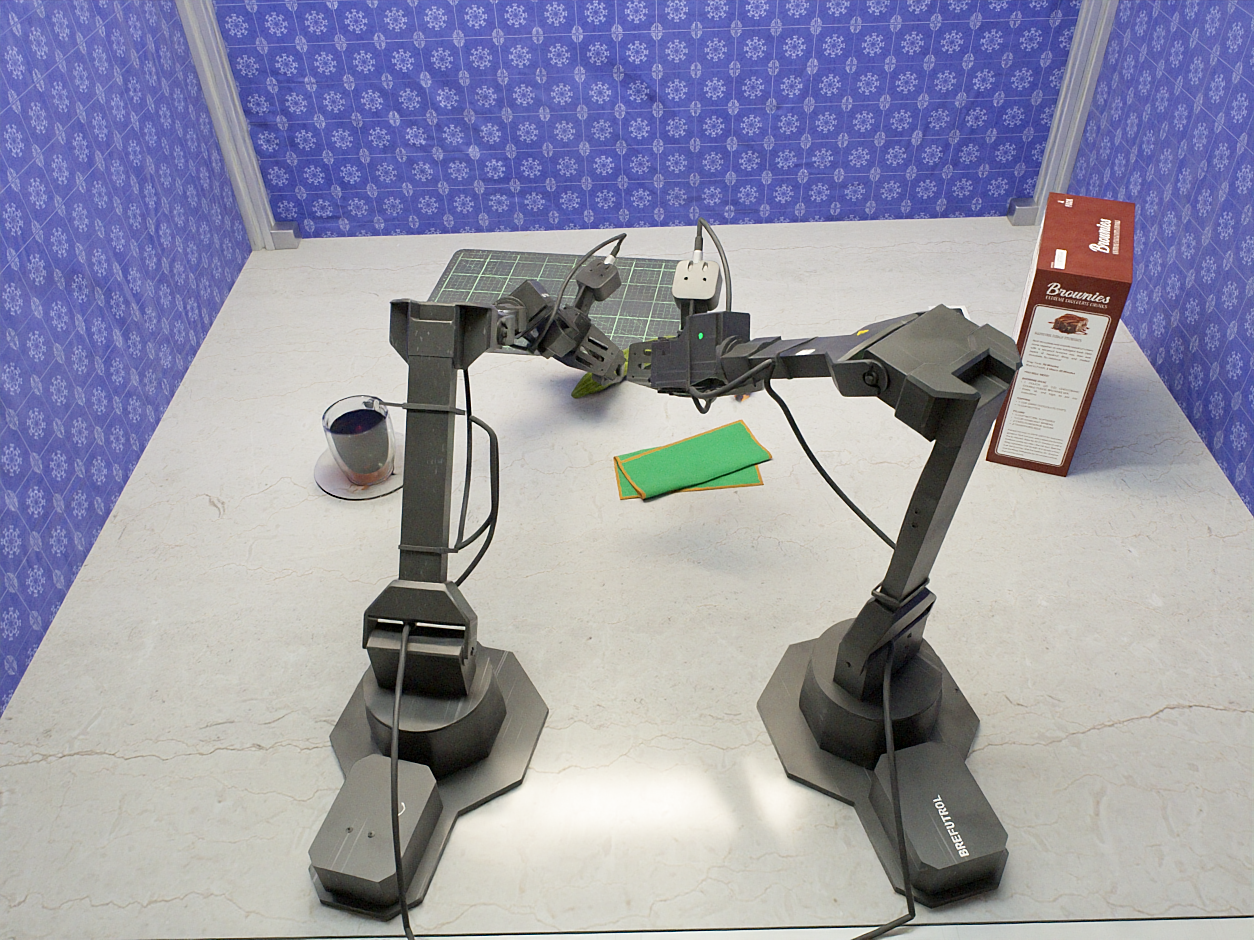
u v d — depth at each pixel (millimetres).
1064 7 1558
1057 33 1583
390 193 1754
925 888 873
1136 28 1465
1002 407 1247
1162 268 1412
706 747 1003
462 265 1716
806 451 913
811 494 1271
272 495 1301
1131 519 1221
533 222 1793
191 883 913
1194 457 1301
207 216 1599
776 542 1210
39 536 1132
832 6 1554
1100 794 951
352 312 1621
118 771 1002
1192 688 1036
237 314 1628
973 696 1038
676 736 1013
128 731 1037
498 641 1111
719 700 1044
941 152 1712
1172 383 1395
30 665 1105
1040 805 945
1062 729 1005
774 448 1339
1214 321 1288
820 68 1617
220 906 896
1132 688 1039
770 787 968
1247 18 1198
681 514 1251
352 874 857
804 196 1764
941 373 700
